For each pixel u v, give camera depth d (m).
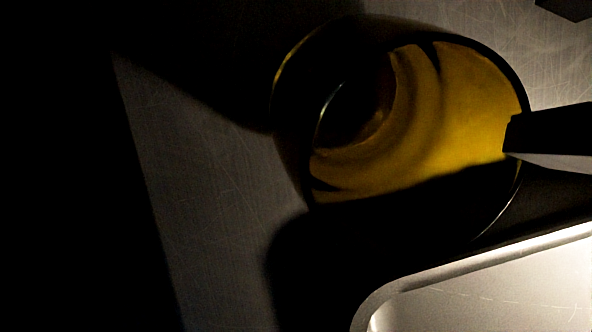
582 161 0.090
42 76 0.999
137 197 1.130
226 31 0.211
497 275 0.289
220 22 0.209
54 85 1.010
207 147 0.227
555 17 0.240
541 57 0.246
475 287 0.289
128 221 1.146
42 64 0.991
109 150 1.079
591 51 0.251
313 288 0.267
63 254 1.141
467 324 0.298
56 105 1.024
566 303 0.309
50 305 1.179
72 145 1.059
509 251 0.247
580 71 0.254
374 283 0.262
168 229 0.237
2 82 0.988
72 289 1.176
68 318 1.201
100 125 1.057
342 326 0.280
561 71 0.252
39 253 1.128
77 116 1.040
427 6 0.225
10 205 1.077
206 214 0.239
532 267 0.292
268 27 0.214
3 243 1.103
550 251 0.291
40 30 0.969
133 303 1.224
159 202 0.232
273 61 0.219
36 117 1.024
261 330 0.270
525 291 0.298
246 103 0.224
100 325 1.226
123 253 1.171
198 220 0.239
